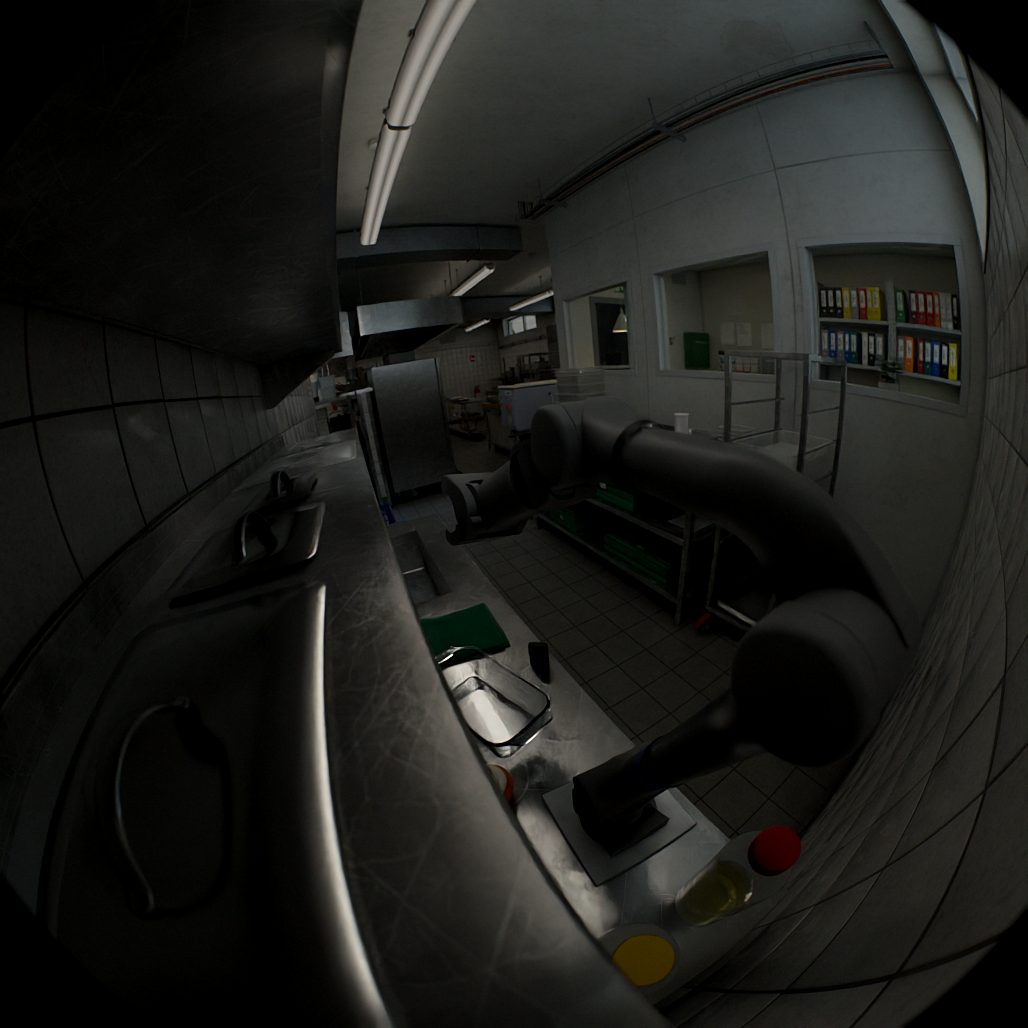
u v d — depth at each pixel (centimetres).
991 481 44.4
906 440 112.4
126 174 5.9
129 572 22.8
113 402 23.8
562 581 259.3
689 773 20.1
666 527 197.3
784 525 12.9
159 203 10.2
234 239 20.2
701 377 218.0
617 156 162.9
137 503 28.1
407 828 8.9
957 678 26.7
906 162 51.3
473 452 691.1
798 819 82.1
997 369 43.0
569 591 246.9
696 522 198.6
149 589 24.3
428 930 5.7
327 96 8.8
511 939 5.5
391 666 16.3
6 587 7.2
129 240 11.5
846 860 22.0
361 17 41.0
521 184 229.9
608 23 58.0
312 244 27.6
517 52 80.2
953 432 88.6
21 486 9.8
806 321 141.5
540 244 393.7
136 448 28.7
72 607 13.7
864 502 140.7
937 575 105.7
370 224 195.6
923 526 111.3
